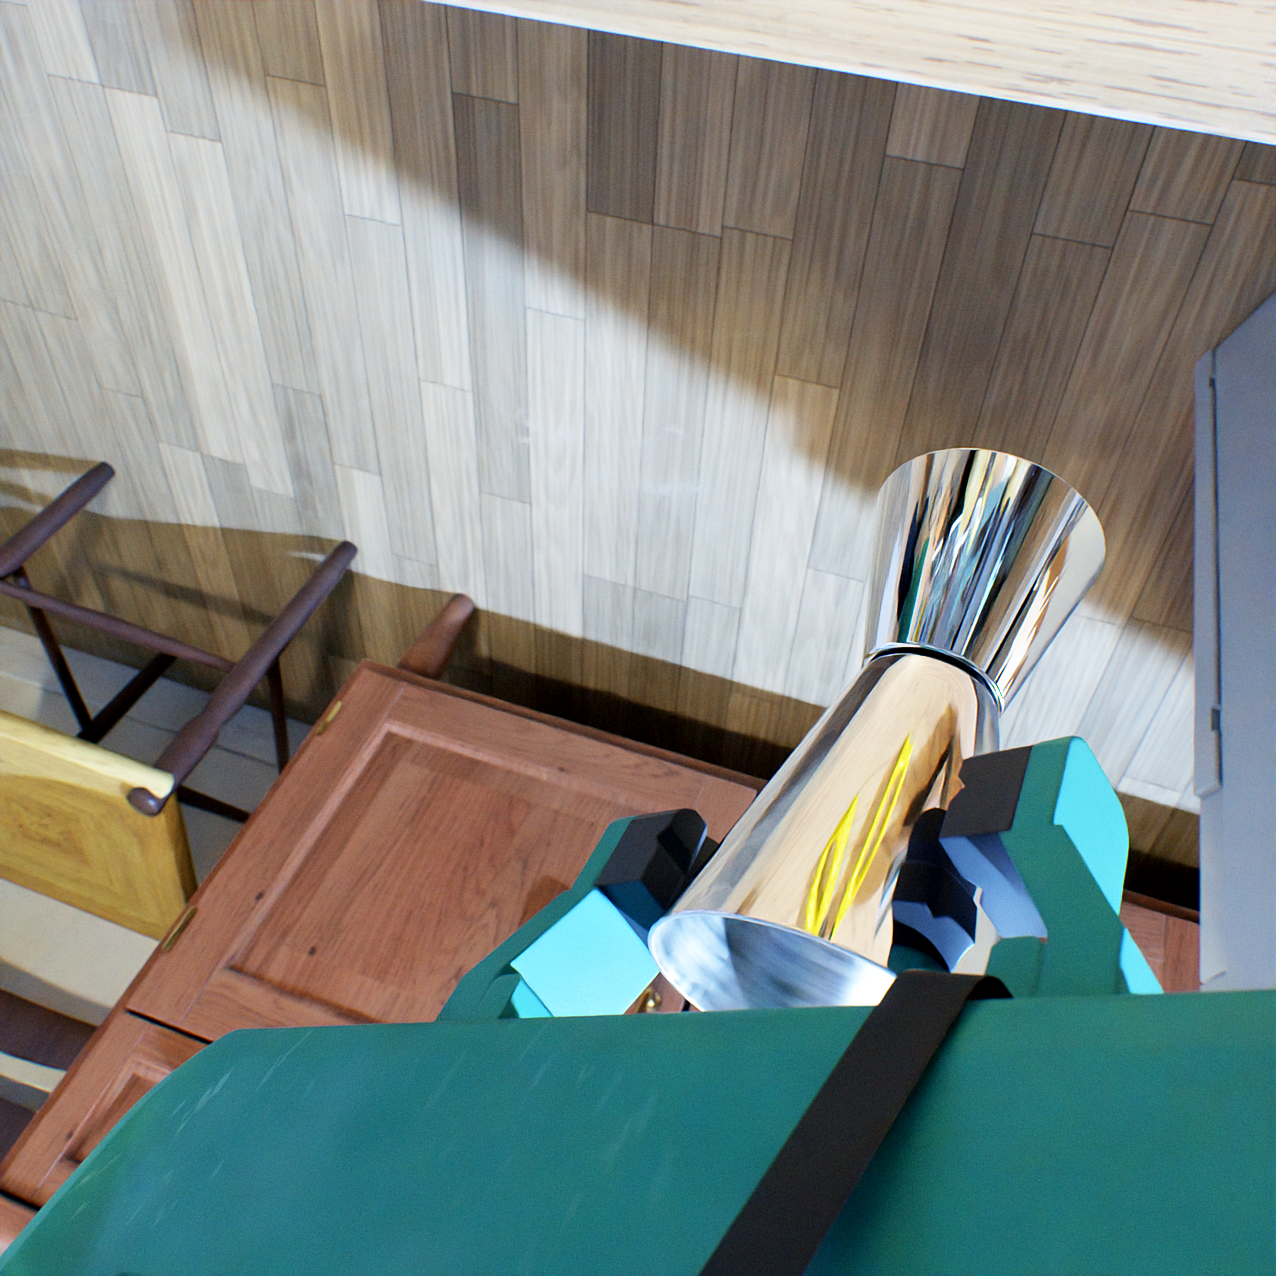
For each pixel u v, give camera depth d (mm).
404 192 1229
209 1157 159
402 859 1247
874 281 1118
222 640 1890
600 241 1189
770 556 1385
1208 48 247
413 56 1127
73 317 1519
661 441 1329
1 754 1375
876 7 263
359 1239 128
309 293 1361
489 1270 113
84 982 1636
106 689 2000
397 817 1285
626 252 1187
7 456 1763
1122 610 1267
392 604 1683
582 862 1254
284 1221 138
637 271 1197
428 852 1254
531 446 1399
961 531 185
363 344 1384
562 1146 121
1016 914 144
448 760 1349
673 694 1604
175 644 1469
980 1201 90
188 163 1299
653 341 1245
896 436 1221
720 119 1067
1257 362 954
